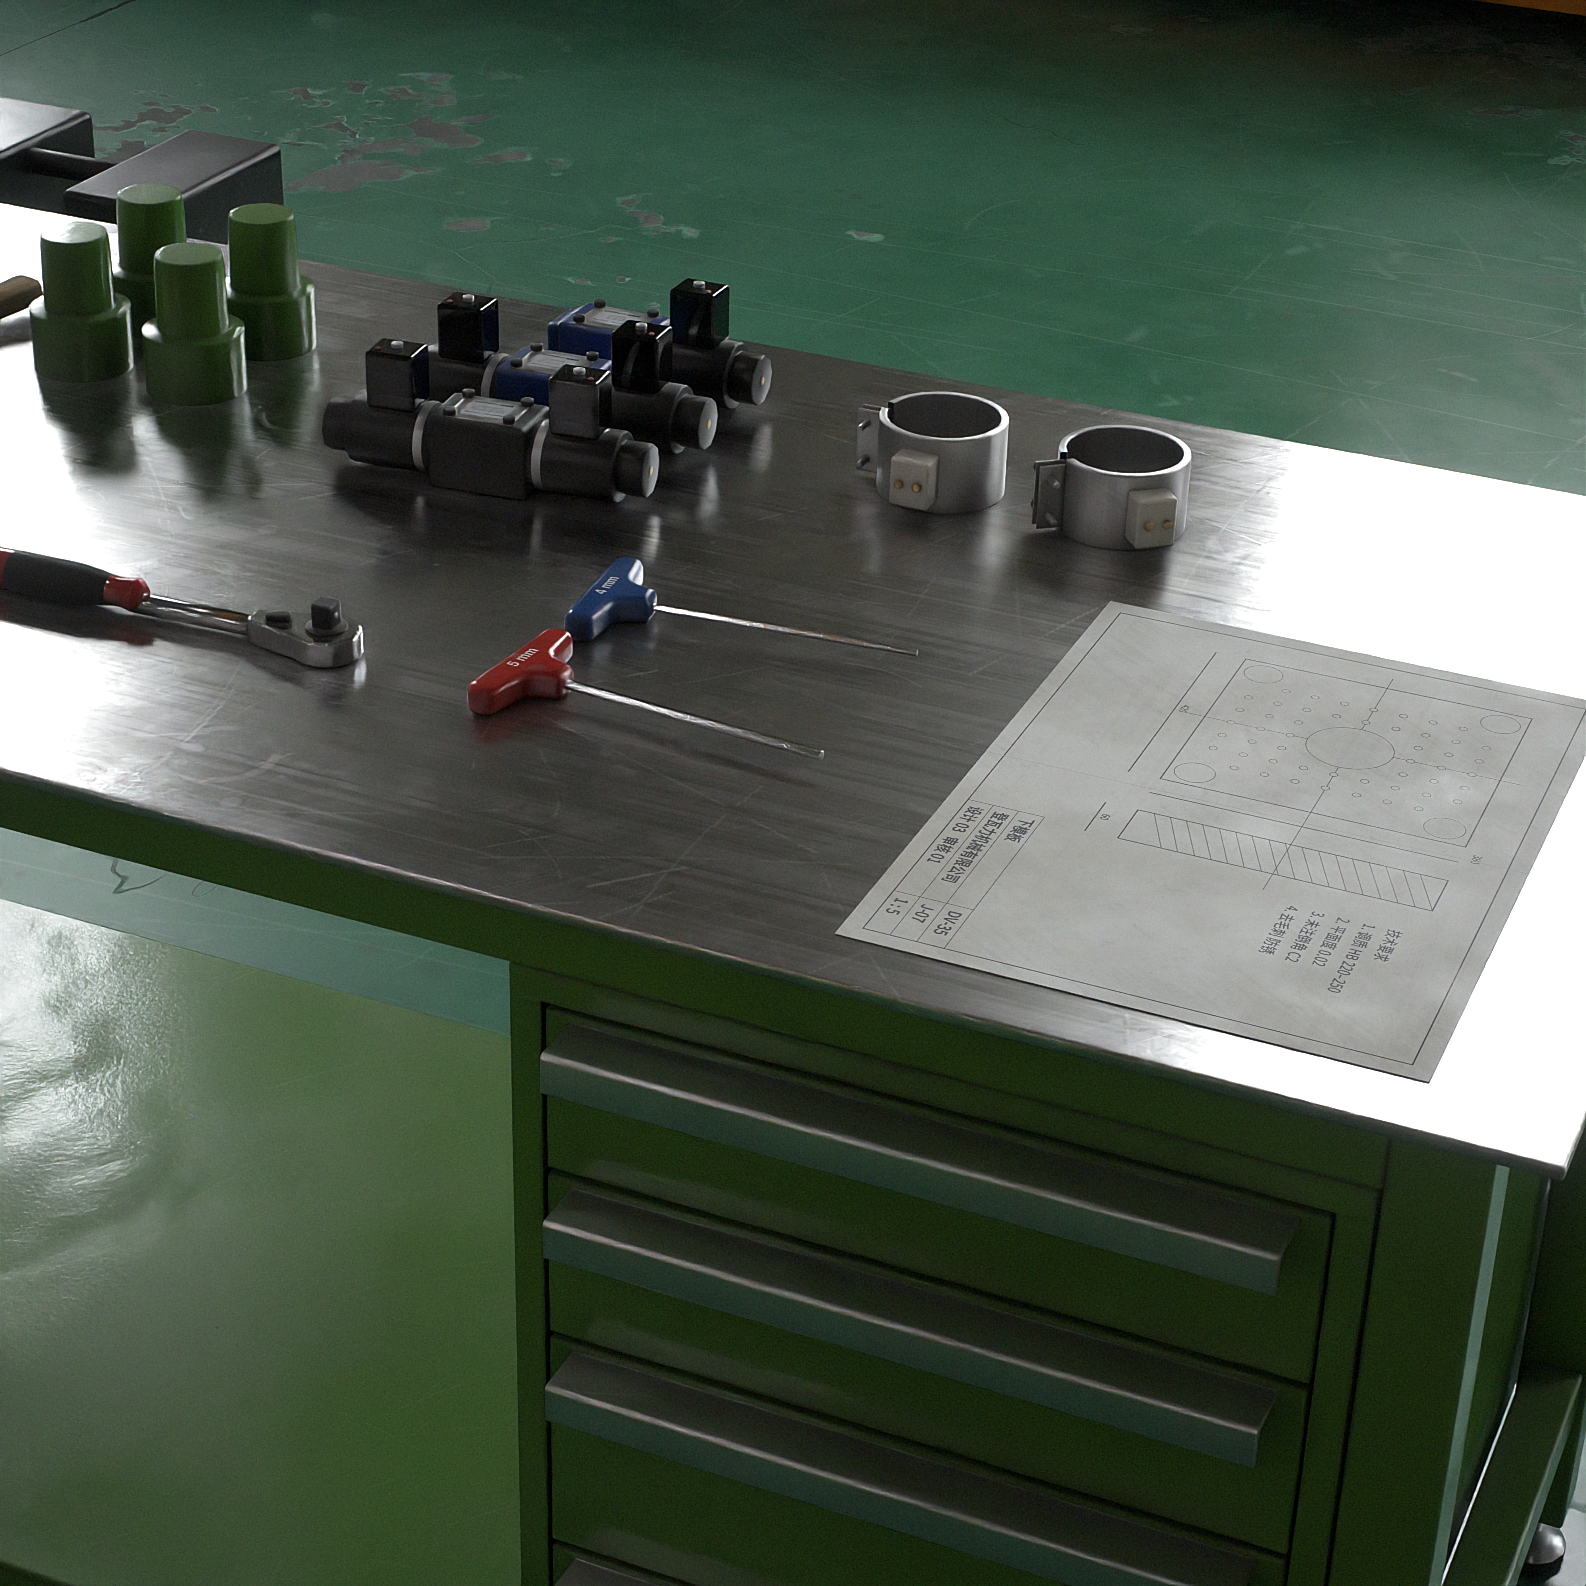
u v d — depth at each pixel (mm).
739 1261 1678
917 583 1946
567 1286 1764
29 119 4101
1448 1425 1567
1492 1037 1527
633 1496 1815
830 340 4552
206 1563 2088
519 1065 1707
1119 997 1548
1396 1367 1564
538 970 1674
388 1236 2396
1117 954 1582
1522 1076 1499
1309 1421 1600
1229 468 2112
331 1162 2475
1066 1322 1636
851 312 4651
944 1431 1700
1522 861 1672
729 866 1647
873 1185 1646
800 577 1949
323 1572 2084
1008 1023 1527
